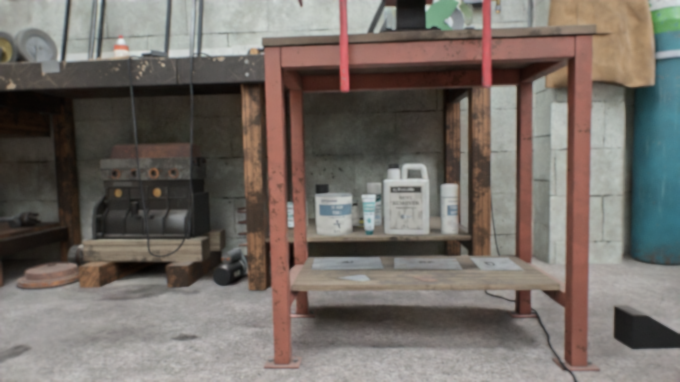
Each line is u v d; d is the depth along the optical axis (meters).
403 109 2.328
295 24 2.332
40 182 2.475
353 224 2.039
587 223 1.040
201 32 2.213
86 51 2.410
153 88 2.140
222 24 2.355
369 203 1.778
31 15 2.415
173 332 1.356
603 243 2.103
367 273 1.258
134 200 2.016
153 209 2.009
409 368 1.089
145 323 1.439
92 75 1.721
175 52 2.350
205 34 2.369
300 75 1.417
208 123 2.397
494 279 1.168
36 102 2.161
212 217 2.429
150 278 2.013
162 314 1.522
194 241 1.910
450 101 2.184
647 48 1.933
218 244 2.140
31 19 2.416
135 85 1.715
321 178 2.379
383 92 2.328
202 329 1.376
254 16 2.342
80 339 1.316
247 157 1.749
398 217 1.780
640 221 2.101
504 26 2.270
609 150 2.073
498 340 1.245
